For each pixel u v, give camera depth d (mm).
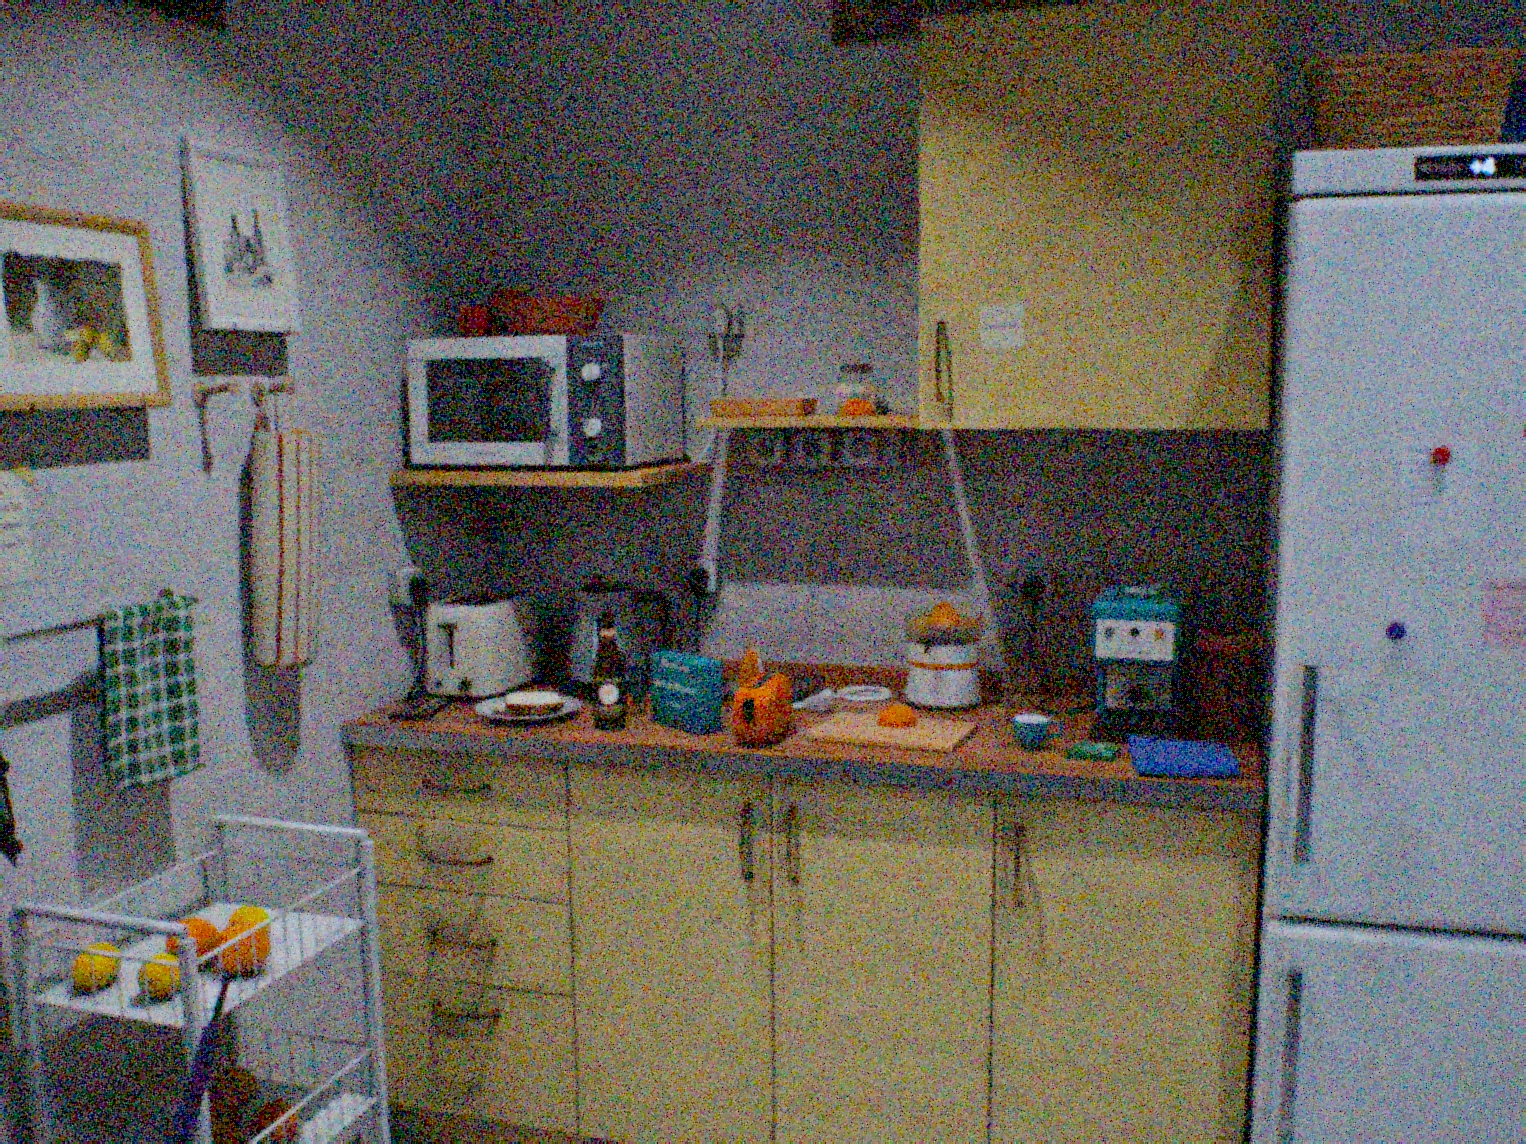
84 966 1918
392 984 2732
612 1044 2604
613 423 2653
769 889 2471
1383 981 2110
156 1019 1847
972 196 2458
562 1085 2647
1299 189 2011
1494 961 2059
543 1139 2758
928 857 2378
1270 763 2187
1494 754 2024
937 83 2451
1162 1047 2300
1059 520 2808
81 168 1987
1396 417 2008
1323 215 2003
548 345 2673
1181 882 2257
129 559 2111
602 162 3000
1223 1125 2286
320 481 2420
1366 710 2070
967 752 2402
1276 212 2437
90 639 2038
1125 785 2238
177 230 2187
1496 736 2021
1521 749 2013
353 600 2692
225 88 2281
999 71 2417
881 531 2918
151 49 2112
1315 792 2107
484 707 2697
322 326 2567
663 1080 2582
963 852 2359
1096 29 2362
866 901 2420
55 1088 1984
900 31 2764
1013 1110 2390
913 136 2801
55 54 1929
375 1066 2232
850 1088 2473
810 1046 2486
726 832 2481
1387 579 2039
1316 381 2034
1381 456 2021
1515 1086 2071
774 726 2449
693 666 2529
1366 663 2062
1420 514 2014
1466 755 2036
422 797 2657
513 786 2596
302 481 2359
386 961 2729
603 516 3098
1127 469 2757
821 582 2970
